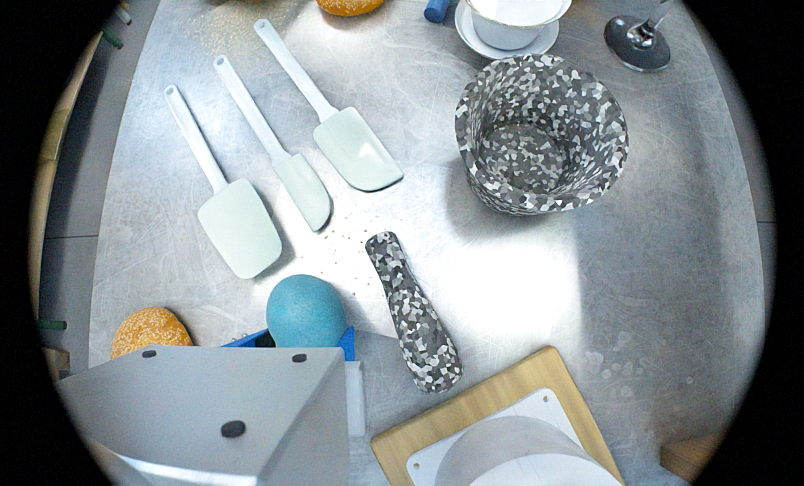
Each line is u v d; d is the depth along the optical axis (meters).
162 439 0.070
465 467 0.196
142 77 0.349
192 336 0.289
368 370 0.274
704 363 0.253
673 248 0.273
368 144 0.301
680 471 0.210
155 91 0.343
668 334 0.260
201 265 0.300
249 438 0.074
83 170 1.384
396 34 0.331
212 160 0.309
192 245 0.305
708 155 0.285
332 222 0.299
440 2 0.310
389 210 0.297
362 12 0.333
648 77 0.304
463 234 0.288
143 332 0.268
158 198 0.317
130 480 0.055
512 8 0.251
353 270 0.289
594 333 0.266
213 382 0.106
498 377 0.255
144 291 0.300
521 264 0.280
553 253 0.280
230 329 0.288
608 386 0.257
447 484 0.199
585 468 0.171
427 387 0.233
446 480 0.205
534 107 0.263
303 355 0.129
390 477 0.245
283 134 0.318
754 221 0.270
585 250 0.278
